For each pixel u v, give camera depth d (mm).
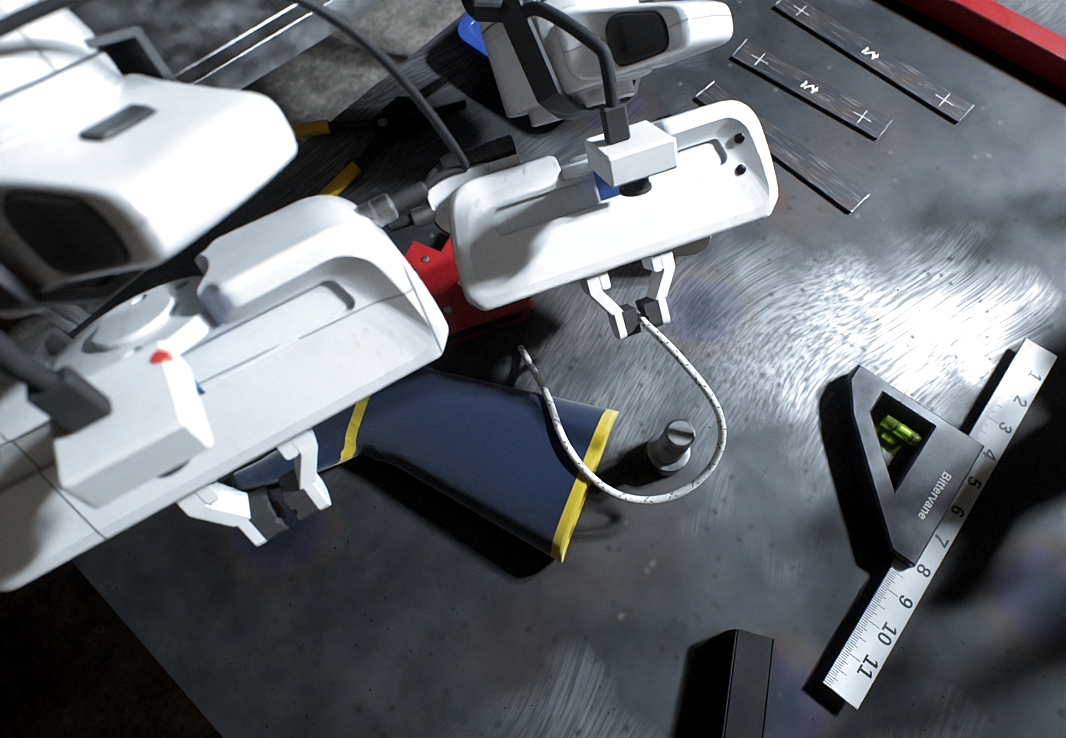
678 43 333
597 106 386
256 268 238
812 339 540
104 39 208
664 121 391
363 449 490
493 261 401
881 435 512
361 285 264
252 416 269
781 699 448
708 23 340
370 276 261
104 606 1321
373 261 256
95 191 166
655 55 341
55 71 190
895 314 548
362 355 277
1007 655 457
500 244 399
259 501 306
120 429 190
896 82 628
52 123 189
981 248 569
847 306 550
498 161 402
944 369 531
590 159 358
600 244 410
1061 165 599
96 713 1255
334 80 1784
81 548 264
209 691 451
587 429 471
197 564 480
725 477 501
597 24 347
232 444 271
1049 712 445
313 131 604
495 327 542
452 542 485
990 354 535
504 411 478
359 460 506
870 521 487
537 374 505
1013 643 460
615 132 339
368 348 277
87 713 1255
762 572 477
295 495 303
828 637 462
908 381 527
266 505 303
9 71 181
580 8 350
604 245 410
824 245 570
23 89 186
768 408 520
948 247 569
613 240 410
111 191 165
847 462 505
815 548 483
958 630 463
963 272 561
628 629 464
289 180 595
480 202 392
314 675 454
